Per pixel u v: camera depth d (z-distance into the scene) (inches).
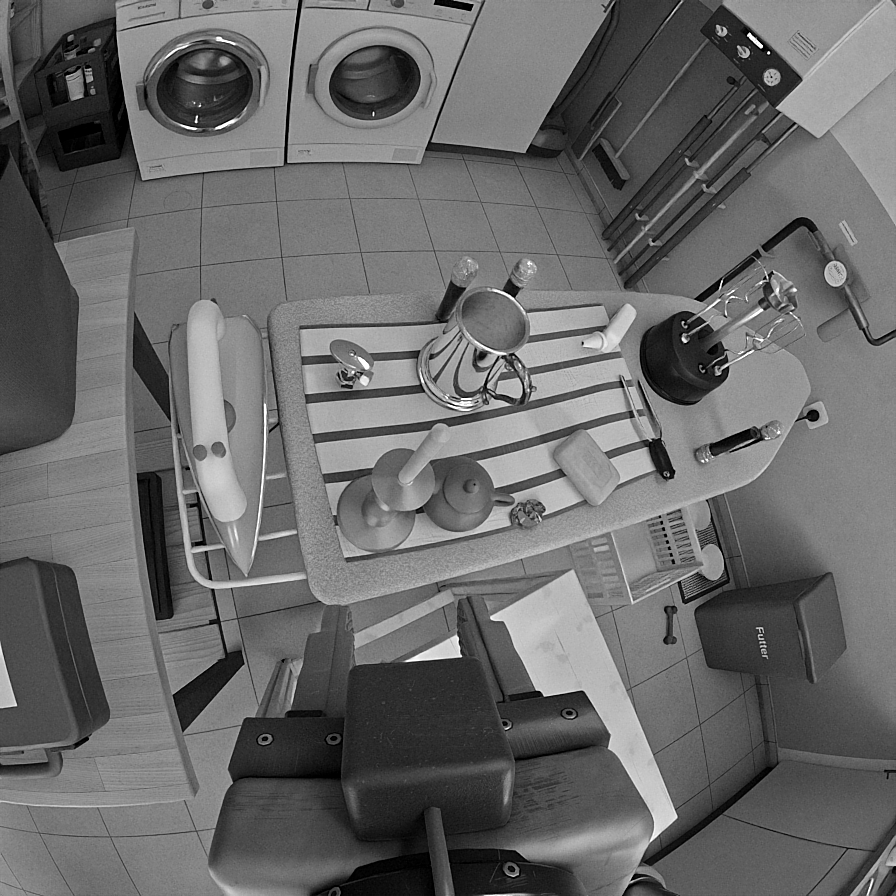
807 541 55.97
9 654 11.25
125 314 19.43
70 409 16.88
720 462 27.59
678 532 67.95
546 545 22.11
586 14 48.62
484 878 2.36
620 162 73.87
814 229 43.89
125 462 17.79
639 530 65.52
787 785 51.05
